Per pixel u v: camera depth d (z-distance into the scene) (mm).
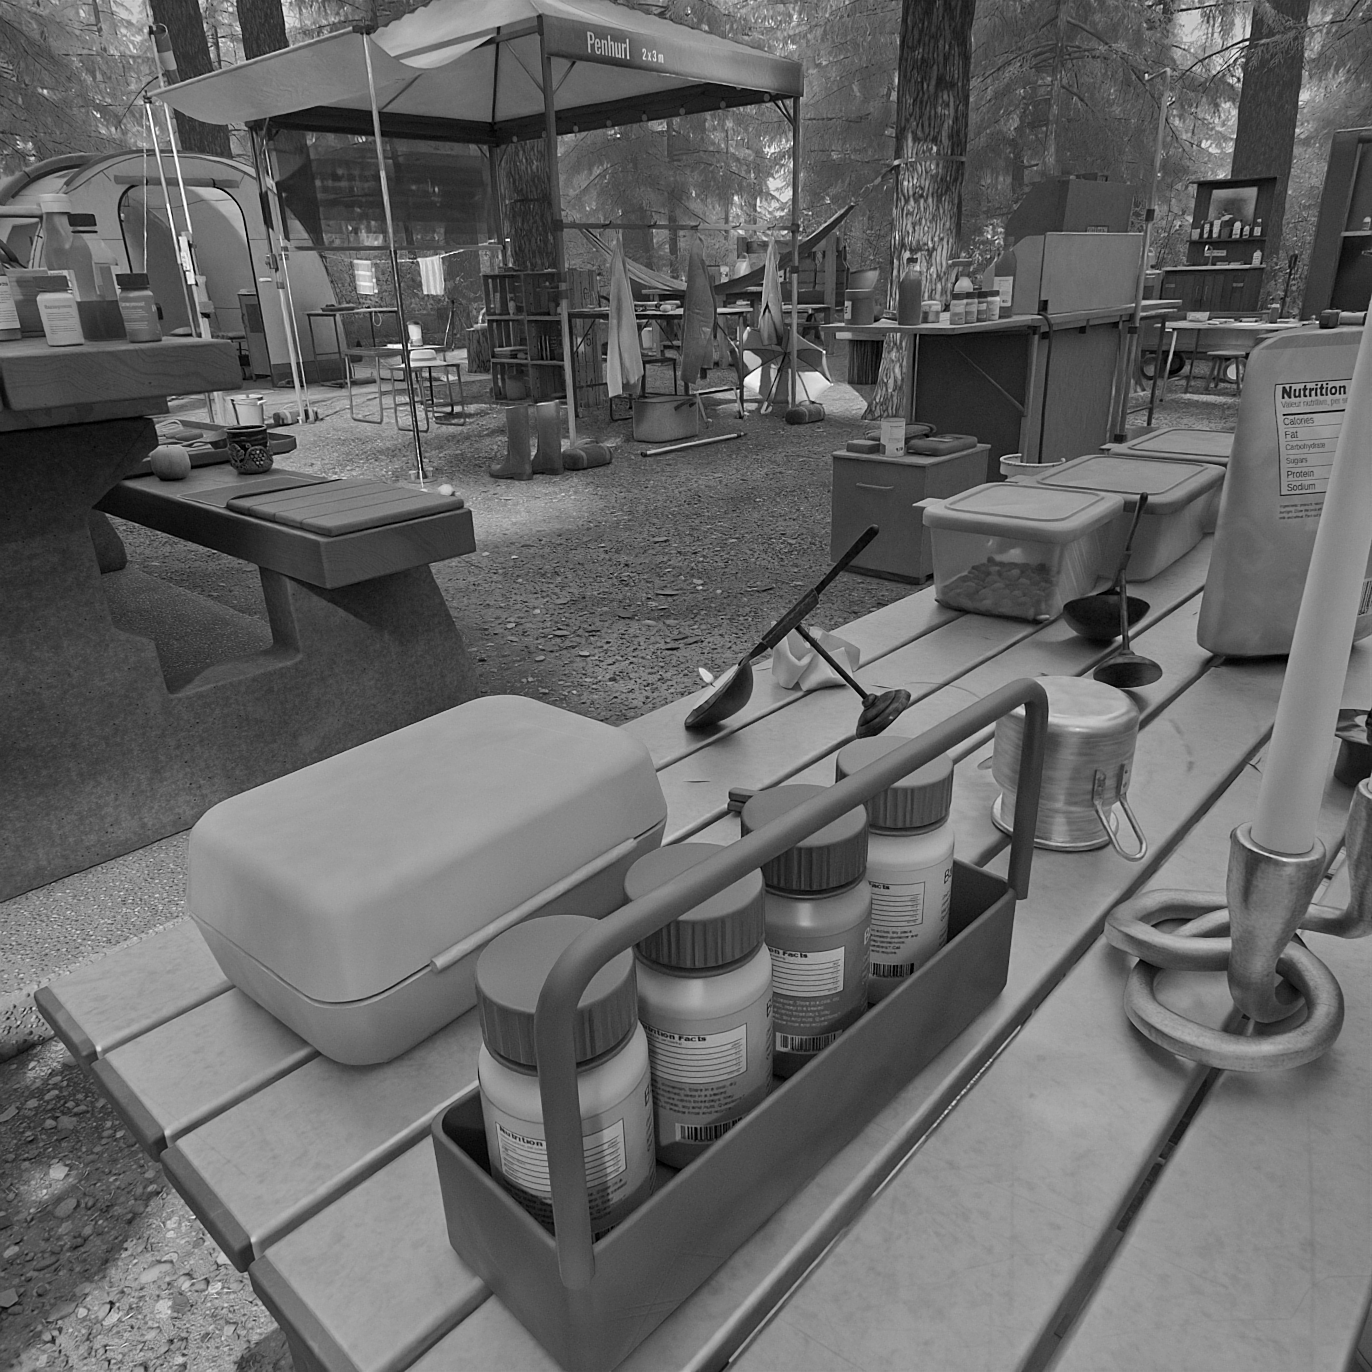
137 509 2128
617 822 410
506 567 3684
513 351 8270
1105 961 395
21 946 1485
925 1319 263
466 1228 270
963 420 3595
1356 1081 334
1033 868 457
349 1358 258
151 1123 333
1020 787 349
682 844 304
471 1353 258
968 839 481
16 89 16104
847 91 17826
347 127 7146
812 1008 322
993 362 3458
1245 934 331
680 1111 292
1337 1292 267
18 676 1531
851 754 357
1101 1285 271
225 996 390
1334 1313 262
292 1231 294
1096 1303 266
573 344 7232
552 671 2710
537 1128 247
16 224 9176
